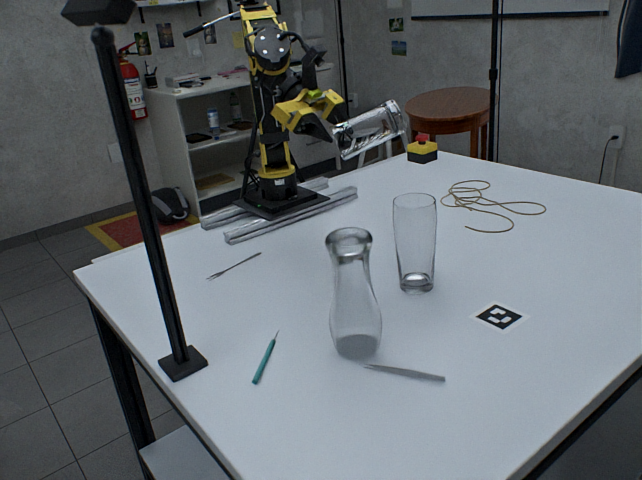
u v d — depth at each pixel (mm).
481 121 2422
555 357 803
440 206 1370
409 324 914
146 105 3581
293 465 665
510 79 3340
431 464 647
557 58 3067
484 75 3475
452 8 3476
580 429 751
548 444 668
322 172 4082
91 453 1716
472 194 1425
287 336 914
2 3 2952
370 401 754
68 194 3432
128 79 3330
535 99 3254
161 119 3455
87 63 3298
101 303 1075
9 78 3066
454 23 3524
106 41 655
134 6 597
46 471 1664
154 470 1327
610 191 1359
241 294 1057
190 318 994
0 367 2185
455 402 737
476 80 3534
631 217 1212
